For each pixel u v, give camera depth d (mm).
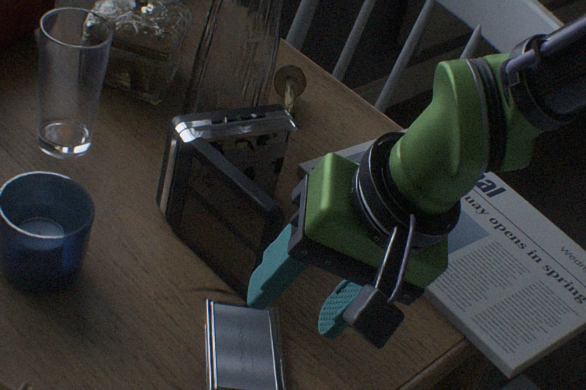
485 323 872
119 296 803
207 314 800
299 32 1403
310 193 648
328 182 633
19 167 894
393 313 574
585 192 2603
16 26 1000
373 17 2408
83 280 806
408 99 2737
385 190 615
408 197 605
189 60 1107
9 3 983
